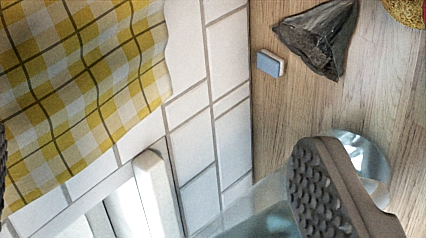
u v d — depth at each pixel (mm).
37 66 347
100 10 358
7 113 361
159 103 489
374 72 532
